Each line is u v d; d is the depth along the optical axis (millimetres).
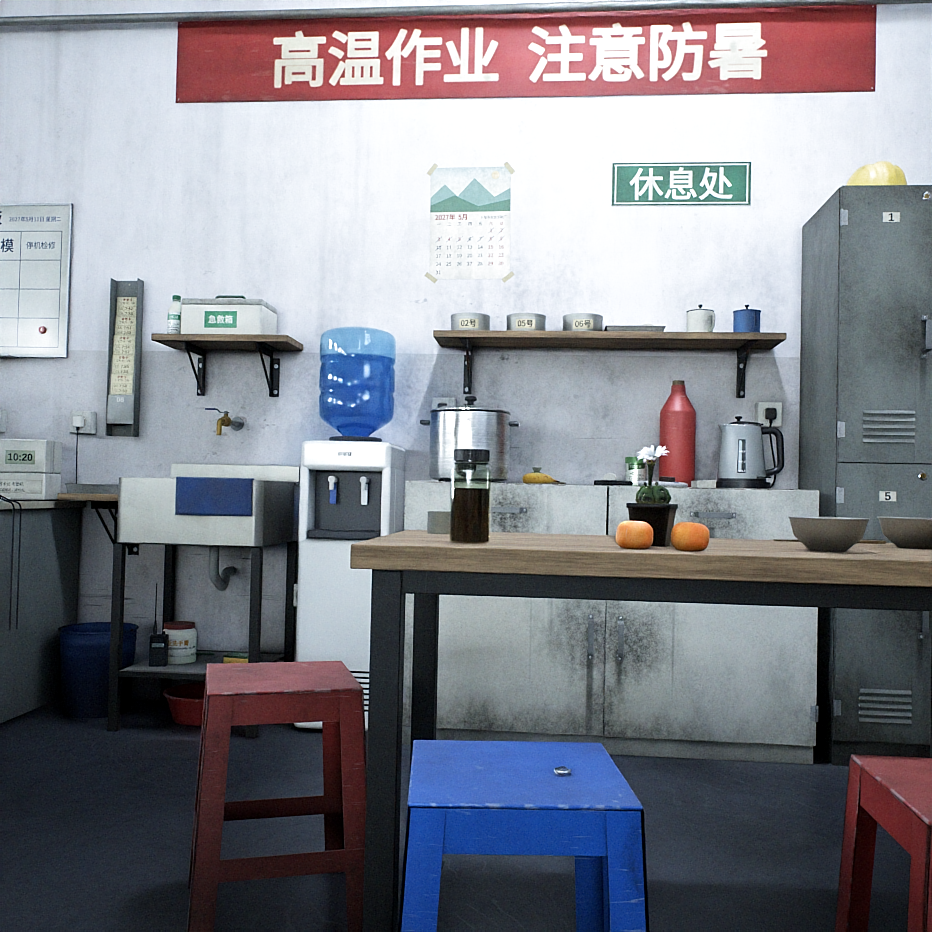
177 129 3568
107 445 3561
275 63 3534
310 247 3507
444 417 3067
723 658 2876
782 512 2871
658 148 3395
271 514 3138
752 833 2263
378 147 3492
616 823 1096
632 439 3376
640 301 3387
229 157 3546
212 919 1620
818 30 3348
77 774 2597
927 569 1403
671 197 3382
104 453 3561
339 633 3094
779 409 3288
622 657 2902
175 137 3568
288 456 3494
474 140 3459
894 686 2827
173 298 3432
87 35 3612
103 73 3602
